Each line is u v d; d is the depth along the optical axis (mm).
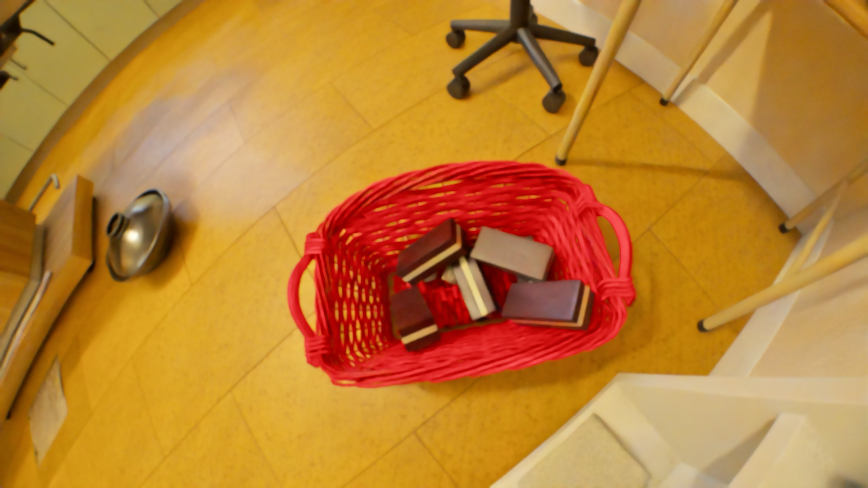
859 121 306
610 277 366
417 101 625
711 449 238
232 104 665
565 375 479
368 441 456
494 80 639
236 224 559
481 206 431
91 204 573
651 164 577
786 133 447
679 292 510
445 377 313
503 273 512
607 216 370
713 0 380
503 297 502
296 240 544
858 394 81
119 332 500
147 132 676
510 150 584
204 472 431
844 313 282
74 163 694
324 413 466
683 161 581
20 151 586
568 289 338
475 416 466
